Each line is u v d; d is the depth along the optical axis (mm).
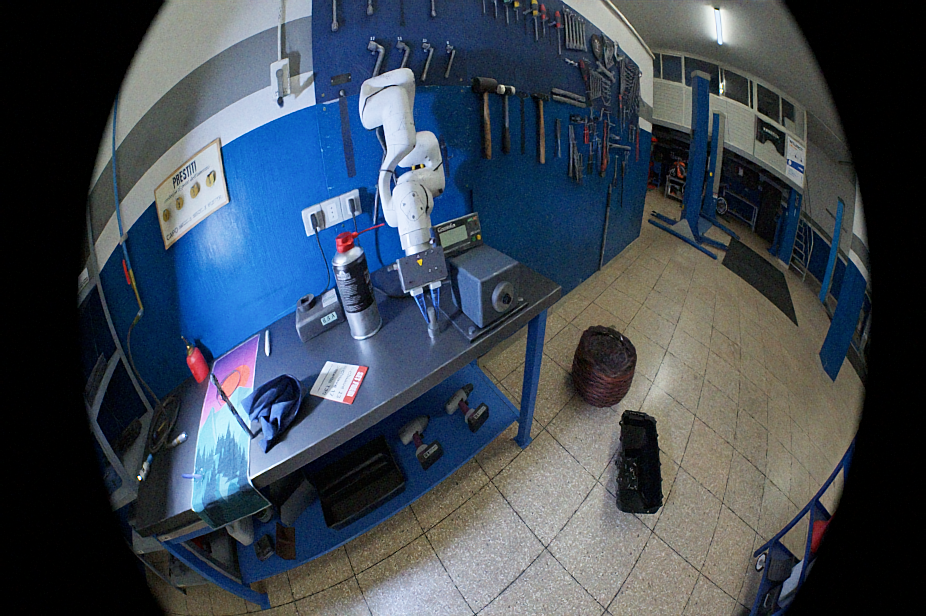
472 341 624
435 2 646
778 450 610
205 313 540
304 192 699
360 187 814
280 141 572
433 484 945
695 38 2390
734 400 1086
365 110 522
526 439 1223
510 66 972
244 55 339
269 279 707
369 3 510
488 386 1332
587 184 1732
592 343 1372
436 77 809
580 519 900
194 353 470
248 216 583
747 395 1061
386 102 527
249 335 701
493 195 1218
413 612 641
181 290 438
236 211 544
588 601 612
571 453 1162
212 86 299
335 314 689
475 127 1009
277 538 606
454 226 700
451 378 1388
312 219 696
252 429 412
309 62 517
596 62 1300
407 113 558
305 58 501
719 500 685
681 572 533
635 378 1456
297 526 719
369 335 659
